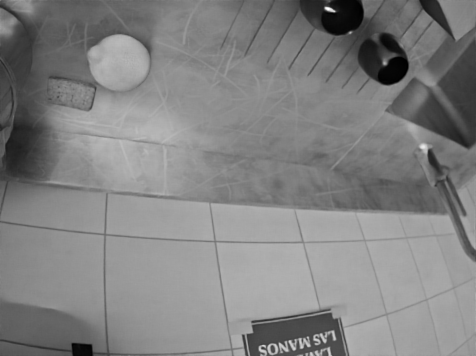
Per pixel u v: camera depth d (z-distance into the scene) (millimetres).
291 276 443
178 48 343
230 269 413
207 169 482
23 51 258
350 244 529
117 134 440
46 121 388
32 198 348
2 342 230
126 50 283
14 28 238
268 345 362
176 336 330
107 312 313
